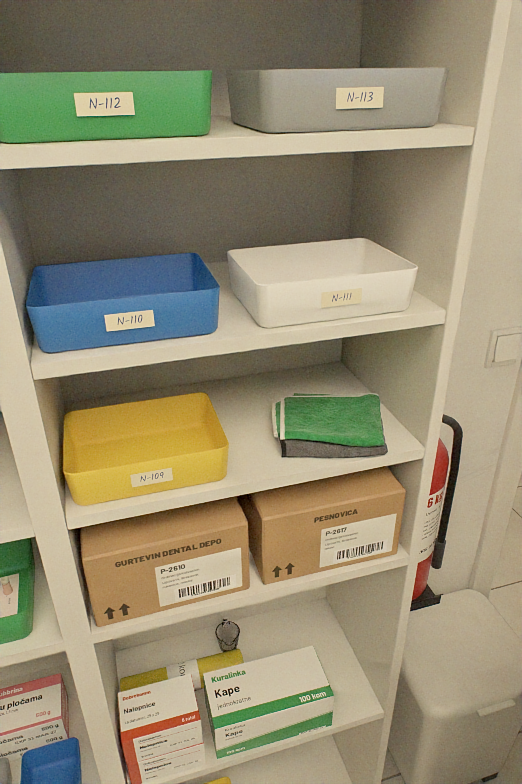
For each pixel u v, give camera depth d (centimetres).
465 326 113.3
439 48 64.4
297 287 63.9
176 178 82.0
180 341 63.3
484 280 109.5
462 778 140.5
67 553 70.9
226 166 83.2
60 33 70.3
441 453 106.4
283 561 84.1
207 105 53.6
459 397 121.7
